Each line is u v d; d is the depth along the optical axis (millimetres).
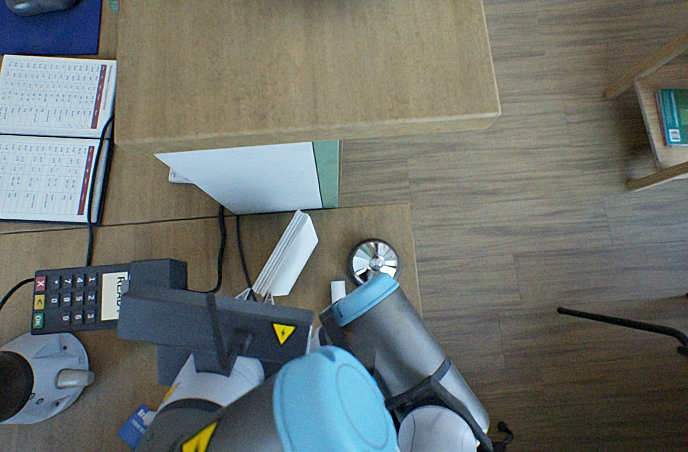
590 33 1526
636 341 1310
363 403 169
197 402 234
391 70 309
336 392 156
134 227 629
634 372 1292
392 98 304
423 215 1389
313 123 300
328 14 318
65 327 479
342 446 141
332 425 143
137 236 626
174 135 298
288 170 427
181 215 633
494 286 1343
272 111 302
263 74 308
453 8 320
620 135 1447
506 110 1465
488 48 313
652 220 1387
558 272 1352
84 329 479
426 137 1444
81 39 688
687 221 1387
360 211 635
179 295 254
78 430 572
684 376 1290
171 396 244
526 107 1467
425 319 1322
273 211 629
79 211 621
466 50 312
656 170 1422
